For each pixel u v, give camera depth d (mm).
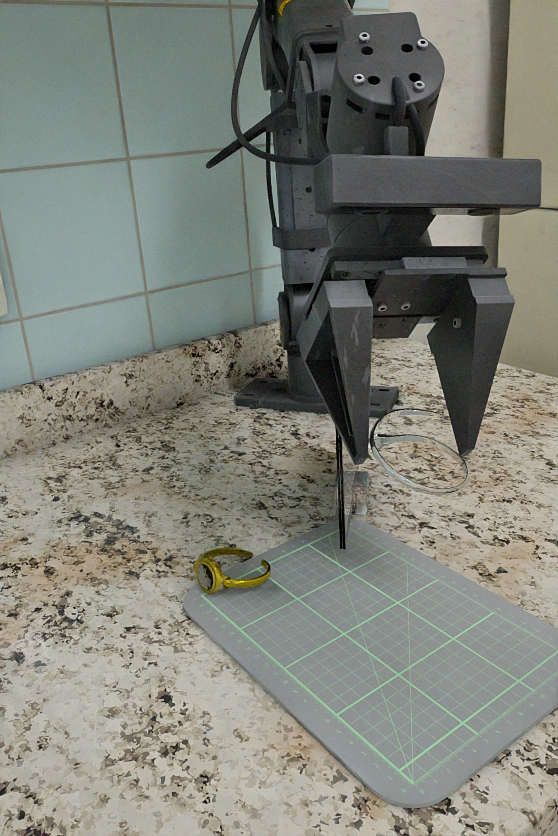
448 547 574
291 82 563
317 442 773
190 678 459
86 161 775
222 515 644
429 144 1068
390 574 541
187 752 405
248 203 908
